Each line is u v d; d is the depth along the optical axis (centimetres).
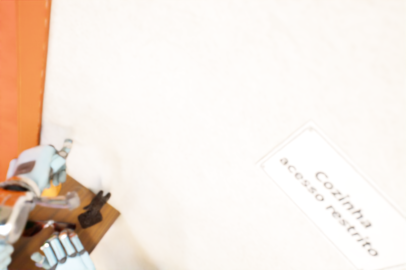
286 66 39.3
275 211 52.1
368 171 38.8
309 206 46.6
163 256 87.6
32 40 58.7
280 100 42.0
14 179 44.2
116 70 56.1
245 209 56.6
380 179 38.3
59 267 68.1
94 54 55.9
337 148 39.6
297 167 44.8
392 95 33.3
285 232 52.8
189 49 46.6
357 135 37.6
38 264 68.2
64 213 84.3
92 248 82.5
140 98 58.1
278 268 58.3
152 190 74.8
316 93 38.4
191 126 55.7
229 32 42.1
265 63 41.0
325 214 45.4
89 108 66.9
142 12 46.0
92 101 64.9
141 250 95.6
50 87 68.2
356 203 41.5
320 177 43.1
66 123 74.8
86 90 63.4
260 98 43.9
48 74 65.5
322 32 34.9
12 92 81.8
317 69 37.0
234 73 44.7
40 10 52.9
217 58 45.4
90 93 63.5
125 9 47.0
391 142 35.6
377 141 36.5
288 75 39.7
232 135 50.4
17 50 64.5
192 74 49.3
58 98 69.5
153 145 65.5
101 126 69.3
